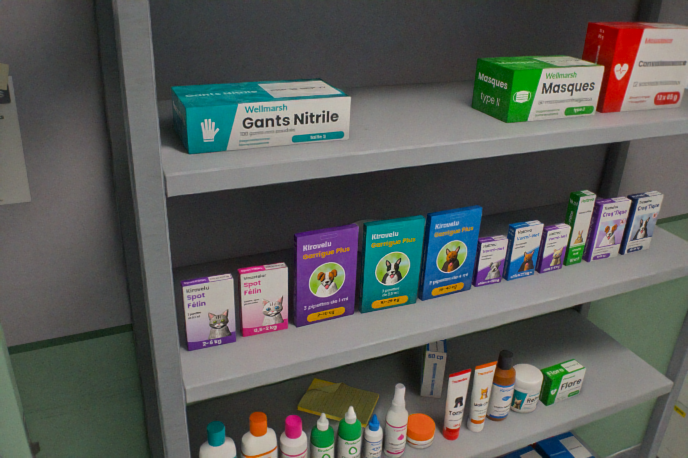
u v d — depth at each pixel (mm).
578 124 1007
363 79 1191
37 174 1017
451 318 1059
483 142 912
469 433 1285
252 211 1211
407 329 1025
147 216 745
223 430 1019
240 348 962
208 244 1201
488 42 1272
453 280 1117
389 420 1183
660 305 1942
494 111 1015
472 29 1244
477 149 912
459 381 1213
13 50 927
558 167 1502
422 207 1380
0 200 1007
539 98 998
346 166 833
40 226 1054
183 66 1043
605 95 1066
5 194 1006
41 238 1063
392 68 1207
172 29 1011
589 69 1015
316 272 989
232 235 1215
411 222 1020
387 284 1056
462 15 1221
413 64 1222
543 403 1372
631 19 1405
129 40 655
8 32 914
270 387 1393
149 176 726
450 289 1124
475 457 1236
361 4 1127
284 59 1111
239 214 1202
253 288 957
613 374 1475
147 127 701
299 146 848
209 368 916
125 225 1076
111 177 1070
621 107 1091
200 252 1201
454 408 1231
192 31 1025
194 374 902
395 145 867
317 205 1266
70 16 941
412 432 1227
